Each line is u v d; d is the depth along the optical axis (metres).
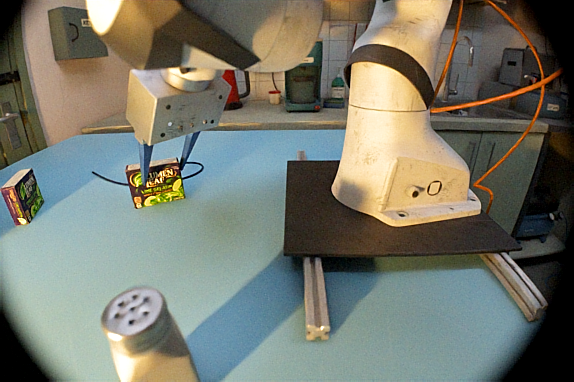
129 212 0.437
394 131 0.329
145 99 0.294
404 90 0.308
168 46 0.147
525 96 1.179
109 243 0.360
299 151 0.637
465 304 0.250
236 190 0.502
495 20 1.369
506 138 1.047
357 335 0.231
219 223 0.403
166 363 0.153
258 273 0.307
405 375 0.193
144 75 0.299
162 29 0.133
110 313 0.148
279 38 0.191
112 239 0.369
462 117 1.084
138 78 0.291
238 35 0.169
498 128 1.022
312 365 0.208
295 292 0.281
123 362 0.145
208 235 0.376
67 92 1.022
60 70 0.974
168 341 0.158
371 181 0.354
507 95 0.265
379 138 0.338
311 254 0.299
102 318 0.144
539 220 1.375
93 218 0.420
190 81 0.305
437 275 0.291
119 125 1.094
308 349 0.221
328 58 1.510
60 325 0.234
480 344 0.208
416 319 0.241
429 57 0.298
